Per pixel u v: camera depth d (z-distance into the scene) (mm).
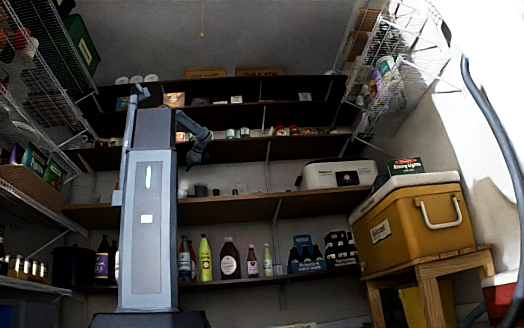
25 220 1423
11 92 1498
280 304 2022
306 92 2545
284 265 2142
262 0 2023
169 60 2444
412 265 1124
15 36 1139
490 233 1151
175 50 2355
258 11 2108
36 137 1328
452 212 1179
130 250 1173
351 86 1995
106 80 2533
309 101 2334
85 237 2102
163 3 1939
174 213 1289
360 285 2111
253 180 2408
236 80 2409
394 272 1367
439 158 1502
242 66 2620
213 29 2215
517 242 999
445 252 1108
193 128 1689
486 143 1159
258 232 2233
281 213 2146
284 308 2001
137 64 2427
